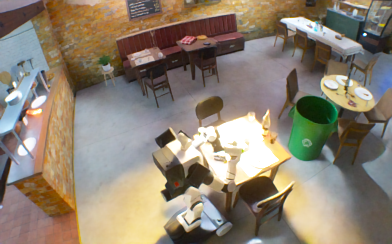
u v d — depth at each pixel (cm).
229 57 559.7
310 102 290.8
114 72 538.6
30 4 281.0
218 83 469.8
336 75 324.8
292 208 243.3
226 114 391.2
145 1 458.4
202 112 292.0
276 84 447.7
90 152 352.5
